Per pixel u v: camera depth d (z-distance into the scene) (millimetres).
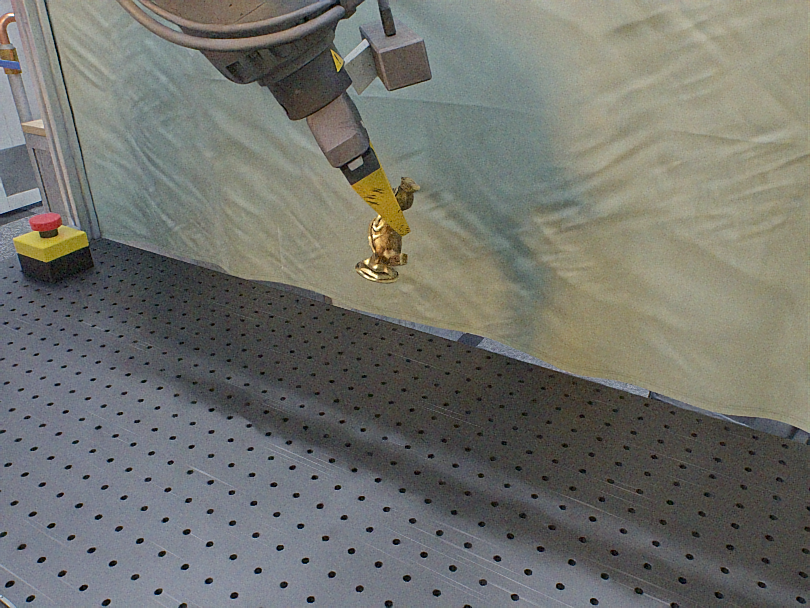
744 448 630
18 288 933
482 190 728
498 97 674
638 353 702
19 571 515
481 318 800
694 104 577
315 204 848
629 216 645
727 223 599
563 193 666
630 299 682
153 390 719
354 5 430
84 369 756
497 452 628
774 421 1218
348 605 486
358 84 476
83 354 783
